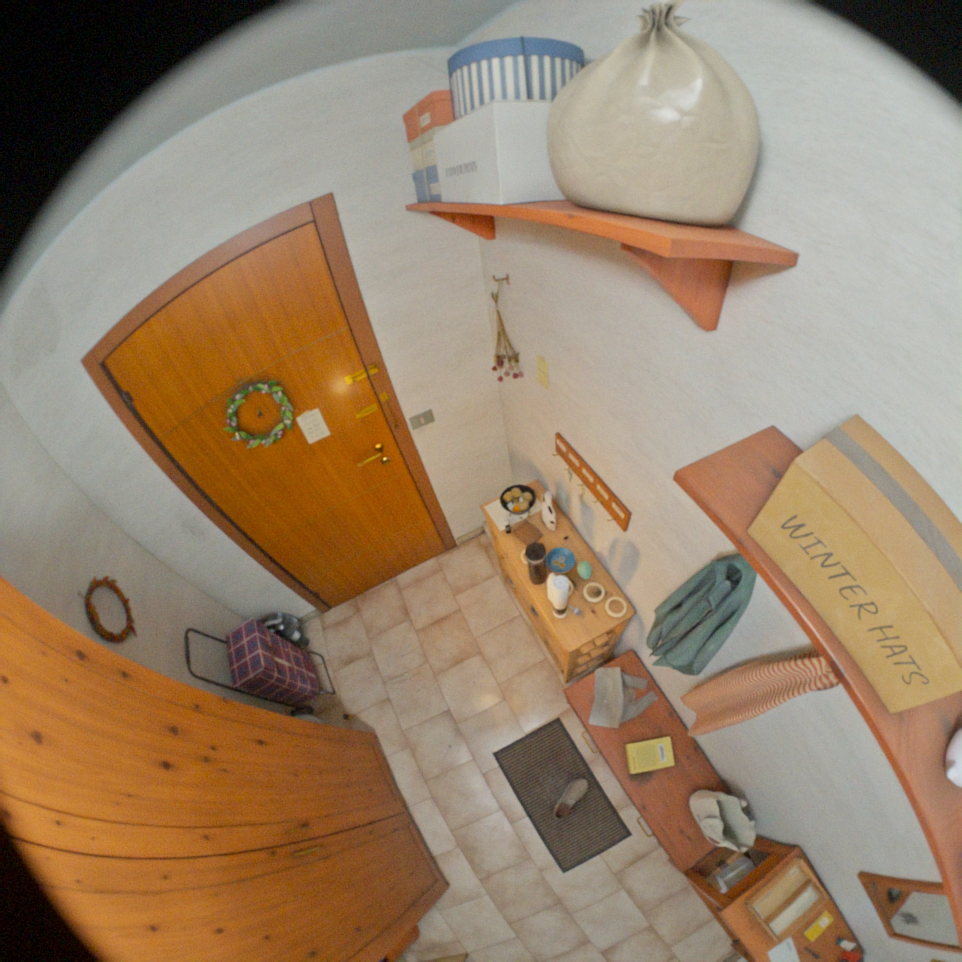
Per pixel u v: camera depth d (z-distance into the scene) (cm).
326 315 99.6
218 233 52.2
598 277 69.3
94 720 27.8
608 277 66.6
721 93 12.4
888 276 21.3
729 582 69.2
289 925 42.5
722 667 99.9
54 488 47.4
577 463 127.3
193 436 96.5
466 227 88.1
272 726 97.5
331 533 180.7
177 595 125.6
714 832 102.2
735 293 43.8
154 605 104.9
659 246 25.5
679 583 104.2
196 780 50.8
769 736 87.5
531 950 115.4
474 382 161.5
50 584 41.5
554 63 21.3
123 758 31.4
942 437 25.1
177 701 58.7
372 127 51.6
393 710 193.6
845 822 59.9
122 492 84.3
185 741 54.7
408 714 192.6
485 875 142.6
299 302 89.7
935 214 10.0
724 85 11.6
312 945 42.5
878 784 48.1
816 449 29.7
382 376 132.9
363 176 66.2
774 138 19.3
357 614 227.3
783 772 85.2
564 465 143.7
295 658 173.7
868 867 49.5
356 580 221.1
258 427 114.6
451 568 244.4
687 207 27.2
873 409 33.5
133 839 20.8
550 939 119.7
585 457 123.5
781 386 46.2
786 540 34.4
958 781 16.9
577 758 178.2
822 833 70.7
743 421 57.2
